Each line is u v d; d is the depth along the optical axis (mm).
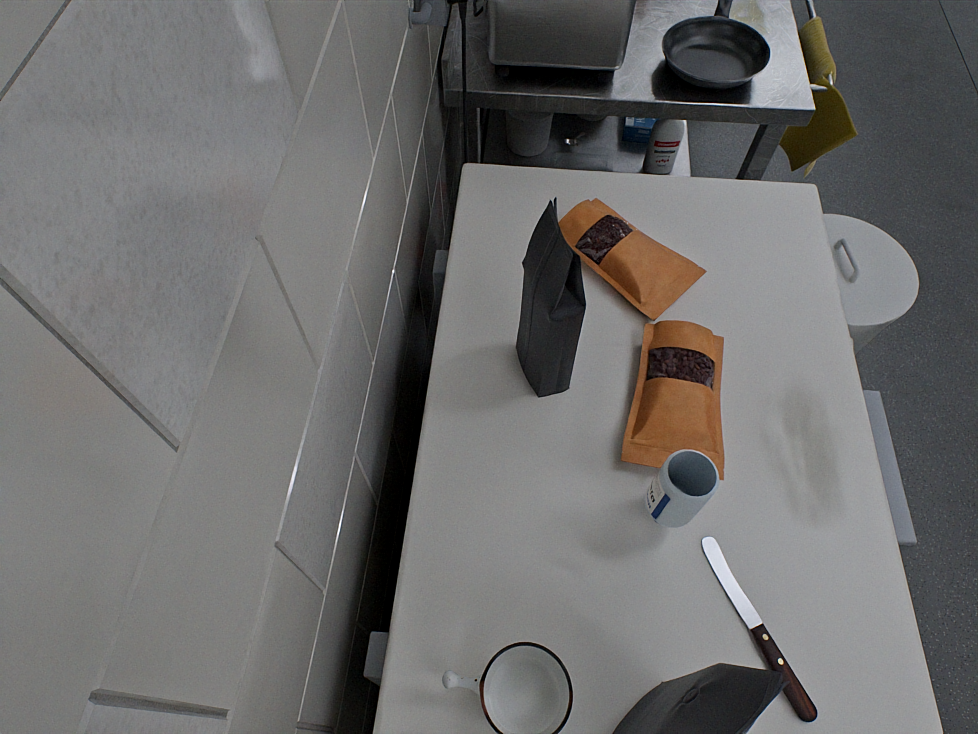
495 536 806
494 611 762
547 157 2059
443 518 817
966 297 2051
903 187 2290
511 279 1008
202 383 407
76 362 290
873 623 756
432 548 799
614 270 981
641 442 846
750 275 1011
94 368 308
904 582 780
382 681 728
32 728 283
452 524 814
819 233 1053
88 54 284
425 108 1134
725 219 1069
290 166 524
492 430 879
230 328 439
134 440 339
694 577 781
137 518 347
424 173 1176
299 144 541
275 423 536
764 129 1298
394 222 947
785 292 994
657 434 845
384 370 959
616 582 778
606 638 747
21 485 264
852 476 845
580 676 727
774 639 747
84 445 300
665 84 1257
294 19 510
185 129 365
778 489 836
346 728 902
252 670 531
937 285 2075
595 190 1103
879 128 2442
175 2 347
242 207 443
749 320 968
